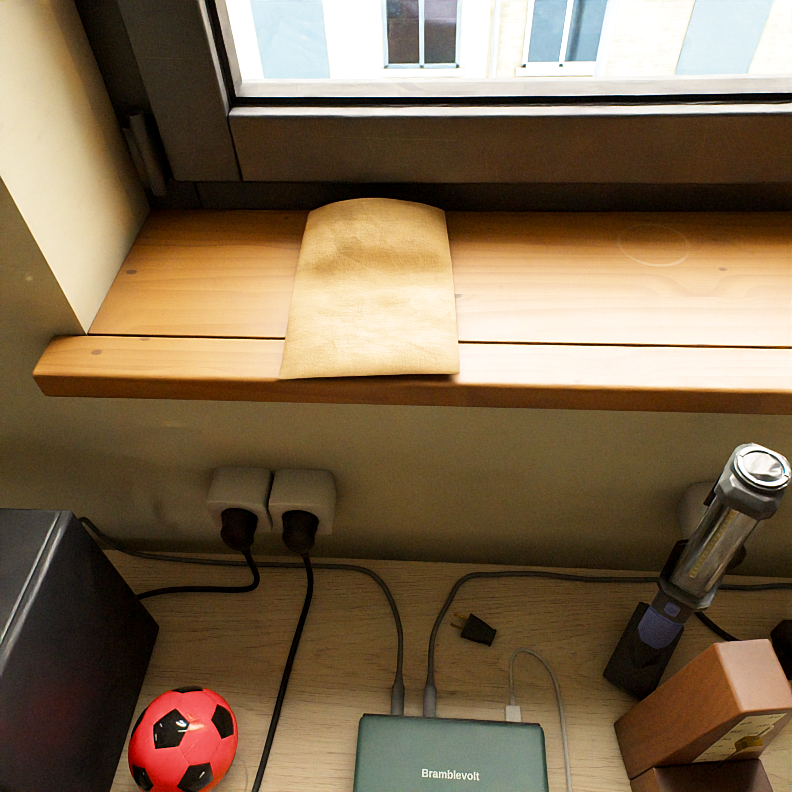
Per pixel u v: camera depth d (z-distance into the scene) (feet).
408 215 2.073
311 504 2.284
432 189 2.186
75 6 1.840
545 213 2.225
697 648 2.440
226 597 2.620
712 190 2.133
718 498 1.615
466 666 2.421
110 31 1.878
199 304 1.983
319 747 2.265
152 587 2.658
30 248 1.698
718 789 1.984
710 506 1.734
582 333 1.854
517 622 2.520
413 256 2.033
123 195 2.124
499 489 2.400
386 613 2.557
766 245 2.076
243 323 1.924
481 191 2.181
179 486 2.511
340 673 2.419
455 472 2.336
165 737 2.000
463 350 1.826
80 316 1.888
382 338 1.803
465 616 2.540
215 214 2.281
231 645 2.498
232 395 1.832
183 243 2.180
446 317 1.863
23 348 1.982
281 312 1.949
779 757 2.210
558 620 2.520
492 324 1.889
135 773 2.010
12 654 1.658
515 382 1.745
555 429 2.122
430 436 2.189
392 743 2.121
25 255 1.716
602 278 2.002
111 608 2.147
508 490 2.402
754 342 1.810
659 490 2.344
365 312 1.888
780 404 1.729
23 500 2.654
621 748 2.211
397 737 2.132
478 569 2.663
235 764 2.241
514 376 1.758
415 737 2.131
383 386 1.768
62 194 1.789
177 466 2.410
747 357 1.776
